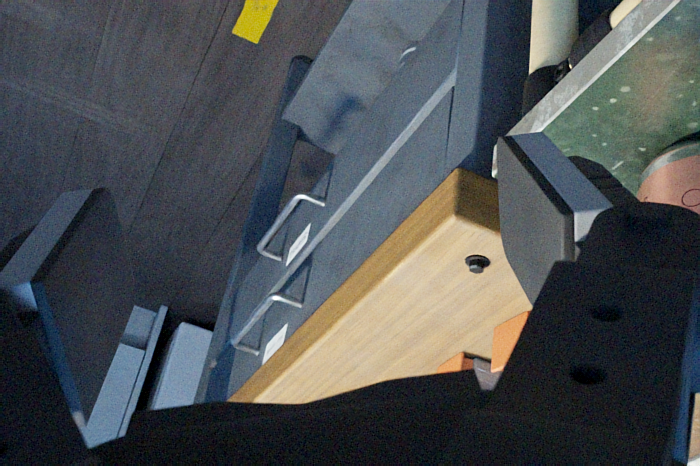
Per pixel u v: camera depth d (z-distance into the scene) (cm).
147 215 199.0
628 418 5.4
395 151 68.5
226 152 173.8
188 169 180.9
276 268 93.2
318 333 62.0
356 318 57.3
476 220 46.4
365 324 57.8
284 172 132.9
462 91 56.5
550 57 46.5
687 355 6.8
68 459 5.7
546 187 10.8
